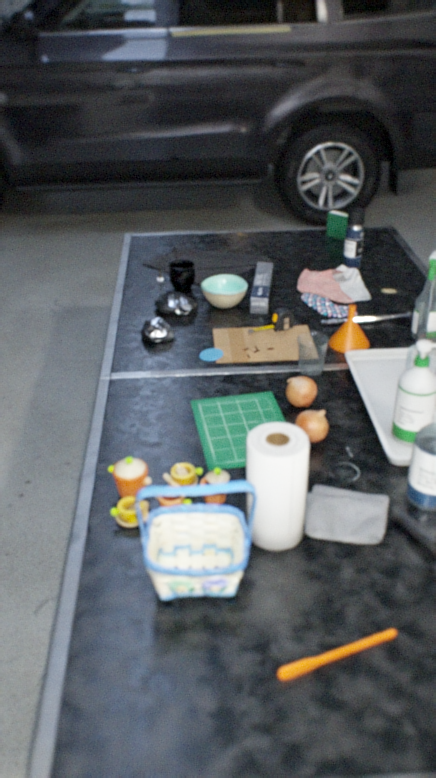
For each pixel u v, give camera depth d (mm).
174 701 1113
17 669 2126
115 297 2441
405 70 4900
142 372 1997
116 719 1089
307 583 1317
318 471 1601
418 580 1319
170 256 2749
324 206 5405
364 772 1012
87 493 1550
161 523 1328
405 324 2225
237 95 4918
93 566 1364
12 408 3363
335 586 1310
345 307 2321
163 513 1318
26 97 4855
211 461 1636
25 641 2213
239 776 1010
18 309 4314
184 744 1052
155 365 2030
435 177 6665
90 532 1444
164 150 5107
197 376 1973
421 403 1601
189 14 4914
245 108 4967
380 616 1249
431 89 4982
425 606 1266
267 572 1342
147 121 4981
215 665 1169
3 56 4734
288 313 2162
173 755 1038
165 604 1280
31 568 2478
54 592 2382
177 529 1340
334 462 1629
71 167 5149
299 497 1340
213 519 1334
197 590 1263
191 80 4852
